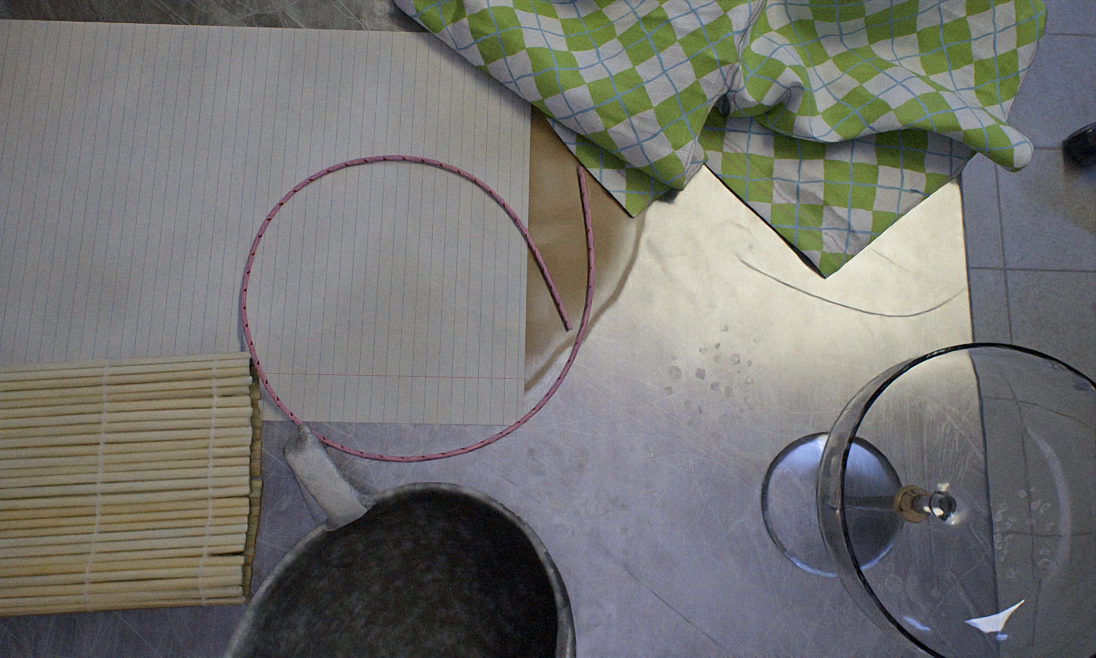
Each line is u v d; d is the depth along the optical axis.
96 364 0.439
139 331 0.452
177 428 0.435
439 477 0.442
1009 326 1.379
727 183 0.477
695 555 0.438
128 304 0.454
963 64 0.490
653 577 0.435
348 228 0.466
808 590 0.436
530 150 0.479
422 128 0.479
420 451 0.445
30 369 0.438
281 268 0.461
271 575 0.400
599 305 0.463
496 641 0.404
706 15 0.451
